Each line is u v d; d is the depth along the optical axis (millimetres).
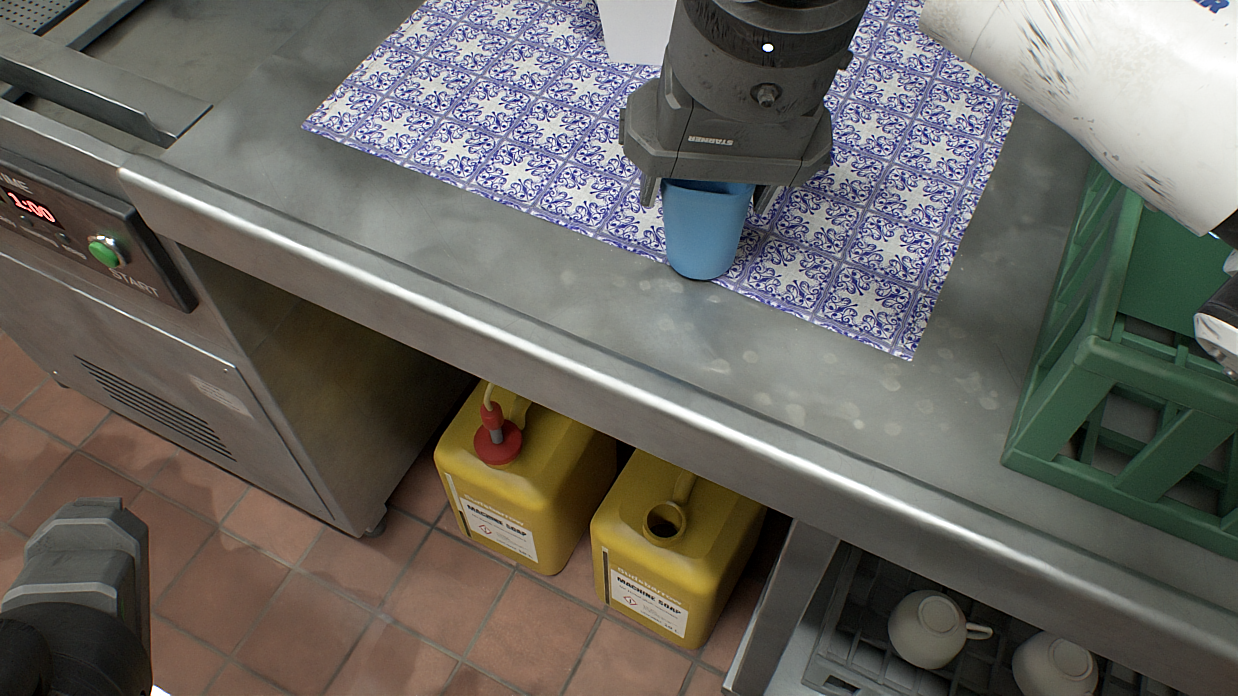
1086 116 321
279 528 1495
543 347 605
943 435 590
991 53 333
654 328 640
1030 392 580
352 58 806
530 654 1378
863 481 548
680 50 453
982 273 664
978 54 339
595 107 765
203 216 682
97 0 993
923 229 687
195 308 880
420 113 763
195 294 871
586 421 641
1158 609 504
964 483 571
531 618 1409
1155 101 300
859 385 612
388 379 1240
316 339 1047
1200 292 565
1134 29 301
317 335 1046
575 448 1269
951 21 336
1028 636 1159
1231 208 300
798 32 403
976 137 742
